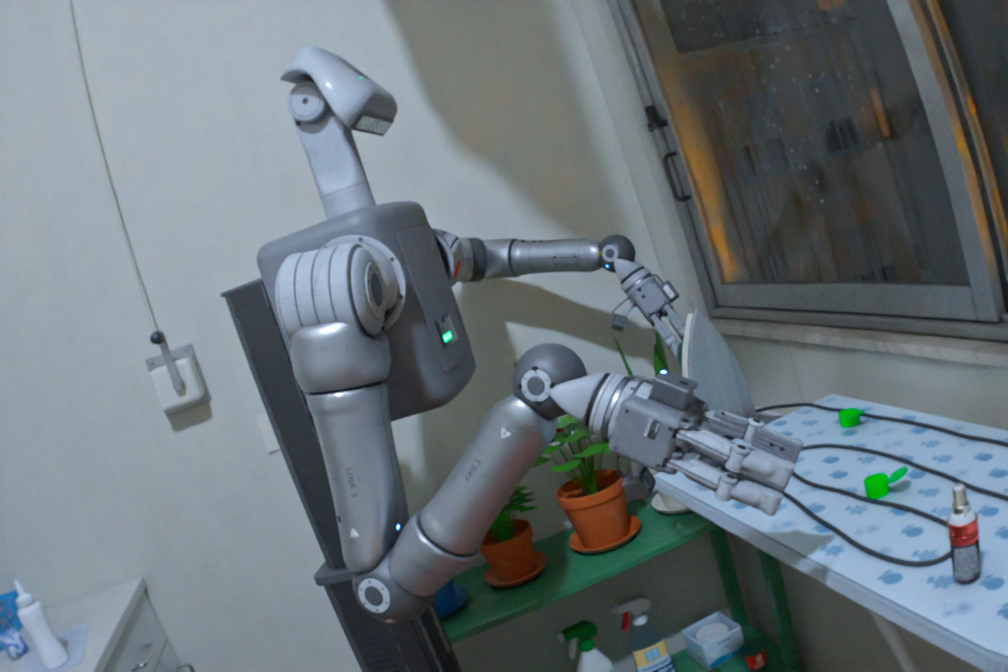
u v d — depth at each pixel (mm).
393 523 874
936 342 1037
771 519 916
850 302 1272
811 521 873
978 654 534
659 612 1941
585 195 1817
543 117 1780
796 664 1703
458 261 1301
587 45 1785
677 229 1748
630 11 1615
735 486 681
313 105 1019
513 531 1639
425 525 829
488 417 793
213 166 1613
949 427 963
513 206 1778
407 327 968
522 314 1800
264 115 1631
